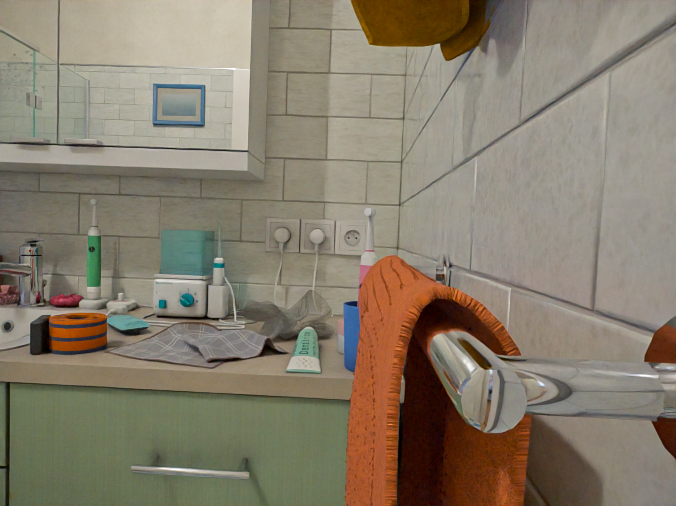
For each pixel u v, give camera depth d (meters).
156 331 0.848
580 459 0.193
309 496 0.632
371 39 0.390
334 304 1.097
